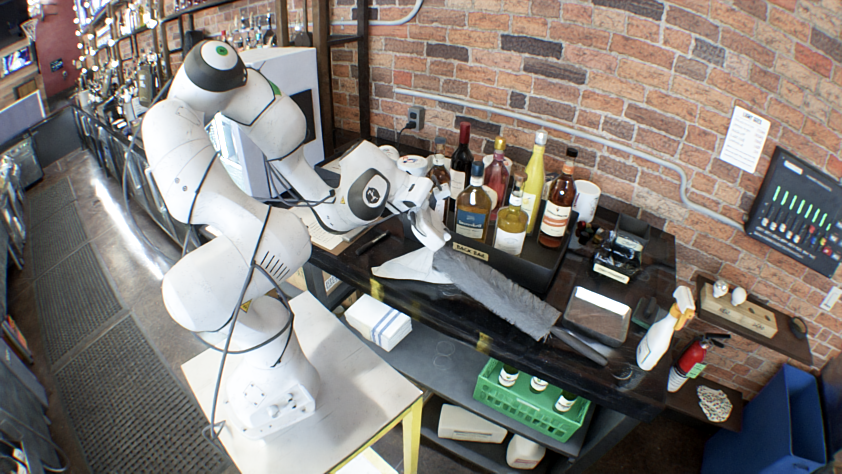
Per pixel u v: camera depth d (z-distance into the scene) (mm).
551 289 936
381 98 1630
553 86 1179
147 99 1862
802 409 836
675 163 1044
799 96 626
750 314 905
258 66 978
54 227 2834
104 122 2483
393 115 1644
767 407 944
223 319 447
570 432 954
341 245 1062
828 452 541
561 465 1182
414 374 1240
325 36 1247
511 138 1383
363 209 702
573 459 974
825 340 808
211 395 648
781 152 716
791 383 943
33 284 2074
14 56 4896
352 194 696
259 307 549
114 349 1762
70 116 4368
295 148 655
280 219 514
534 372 790
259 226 484
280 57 1033
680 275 1214
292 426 619
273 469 539
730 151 887
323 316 859
